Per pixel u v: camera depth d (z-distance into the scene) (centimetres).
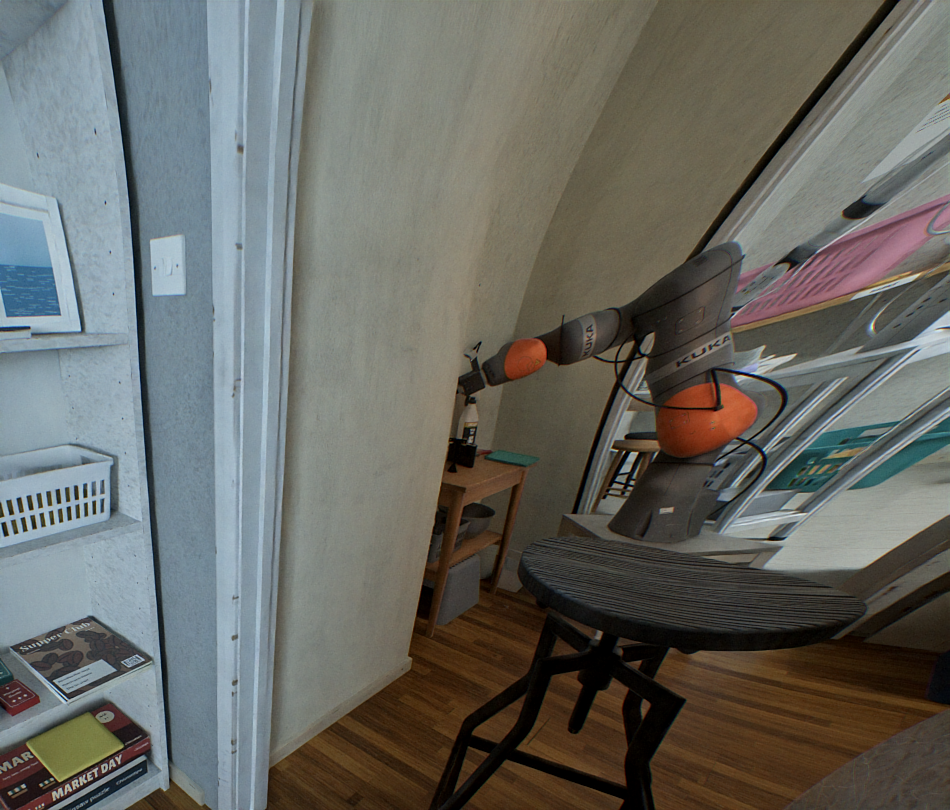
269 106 71.3
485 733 168.8
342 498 132.8
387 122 99.1
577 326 181.7
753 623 66.5
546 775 152.8
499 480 208.2
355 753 161.2
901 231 362.4
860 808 44.0
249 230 75.0
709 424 174.9
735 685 191.4
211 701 124.4
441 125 108.6
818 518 334.2
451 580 221.1
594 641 87.4
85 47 79.2
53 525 102.6
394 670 189.6
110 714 148.9
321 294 103.1
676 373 179.8
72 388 112.4
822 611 69.0
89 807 133.9
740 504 285.4
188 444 99.4
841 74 199.3
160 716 135.7
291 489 118.8
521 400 257.5
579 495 257.7
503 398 263.4
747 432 419.2
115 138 80.5
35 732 145.3
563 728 170.3
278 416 91.4
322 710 167.2
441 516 227.9
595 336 180.9
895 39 198.8
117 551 121.9
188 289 85.9
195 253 82.1
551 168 215.5
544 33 119.5
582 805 142.9
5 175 95.4
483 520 225.1
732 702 183.1
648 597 72.8
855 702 186.7
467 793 94.4
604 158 221.2
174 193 81.1
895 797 42.1
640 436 363.2
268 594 107.8
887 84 385.9
